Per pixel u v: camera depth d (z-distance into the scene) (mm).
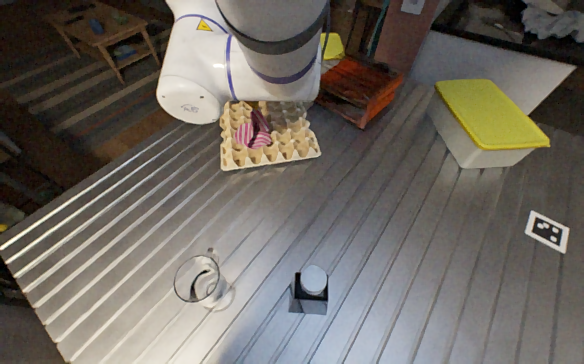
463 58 1114
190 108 371
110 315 498
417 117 837
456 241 583
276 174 703
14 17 3423
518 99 1094
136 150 767
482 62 1082
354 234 604
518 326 485
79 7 2468
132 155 755
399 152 744
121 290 526
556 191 654
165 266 558
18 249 583
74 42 2941
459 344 460
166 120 2087
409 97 902
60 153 1881
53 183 1454
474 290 514
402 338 467
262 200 652
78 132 2009
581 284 518
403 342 463
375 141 773
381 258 557
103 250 582
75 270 552
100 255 584
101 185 690
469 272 536
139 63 2633
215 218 631
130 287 529
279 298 512
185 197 662
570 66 931
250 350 460
